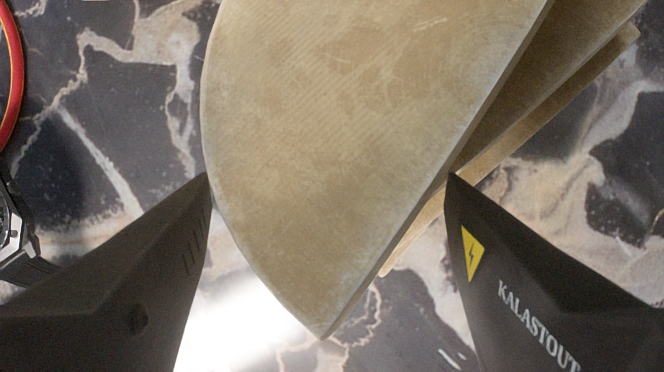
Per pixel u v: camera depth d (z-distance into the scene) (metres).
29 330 0.058
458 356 0.261
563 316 0.072
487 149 0.151
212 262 0.259
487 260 0.099
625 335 0.058
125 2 0.249
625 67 0.247
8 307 0.069
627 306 0.074
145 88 0.252
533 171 0.252
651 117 0.249
